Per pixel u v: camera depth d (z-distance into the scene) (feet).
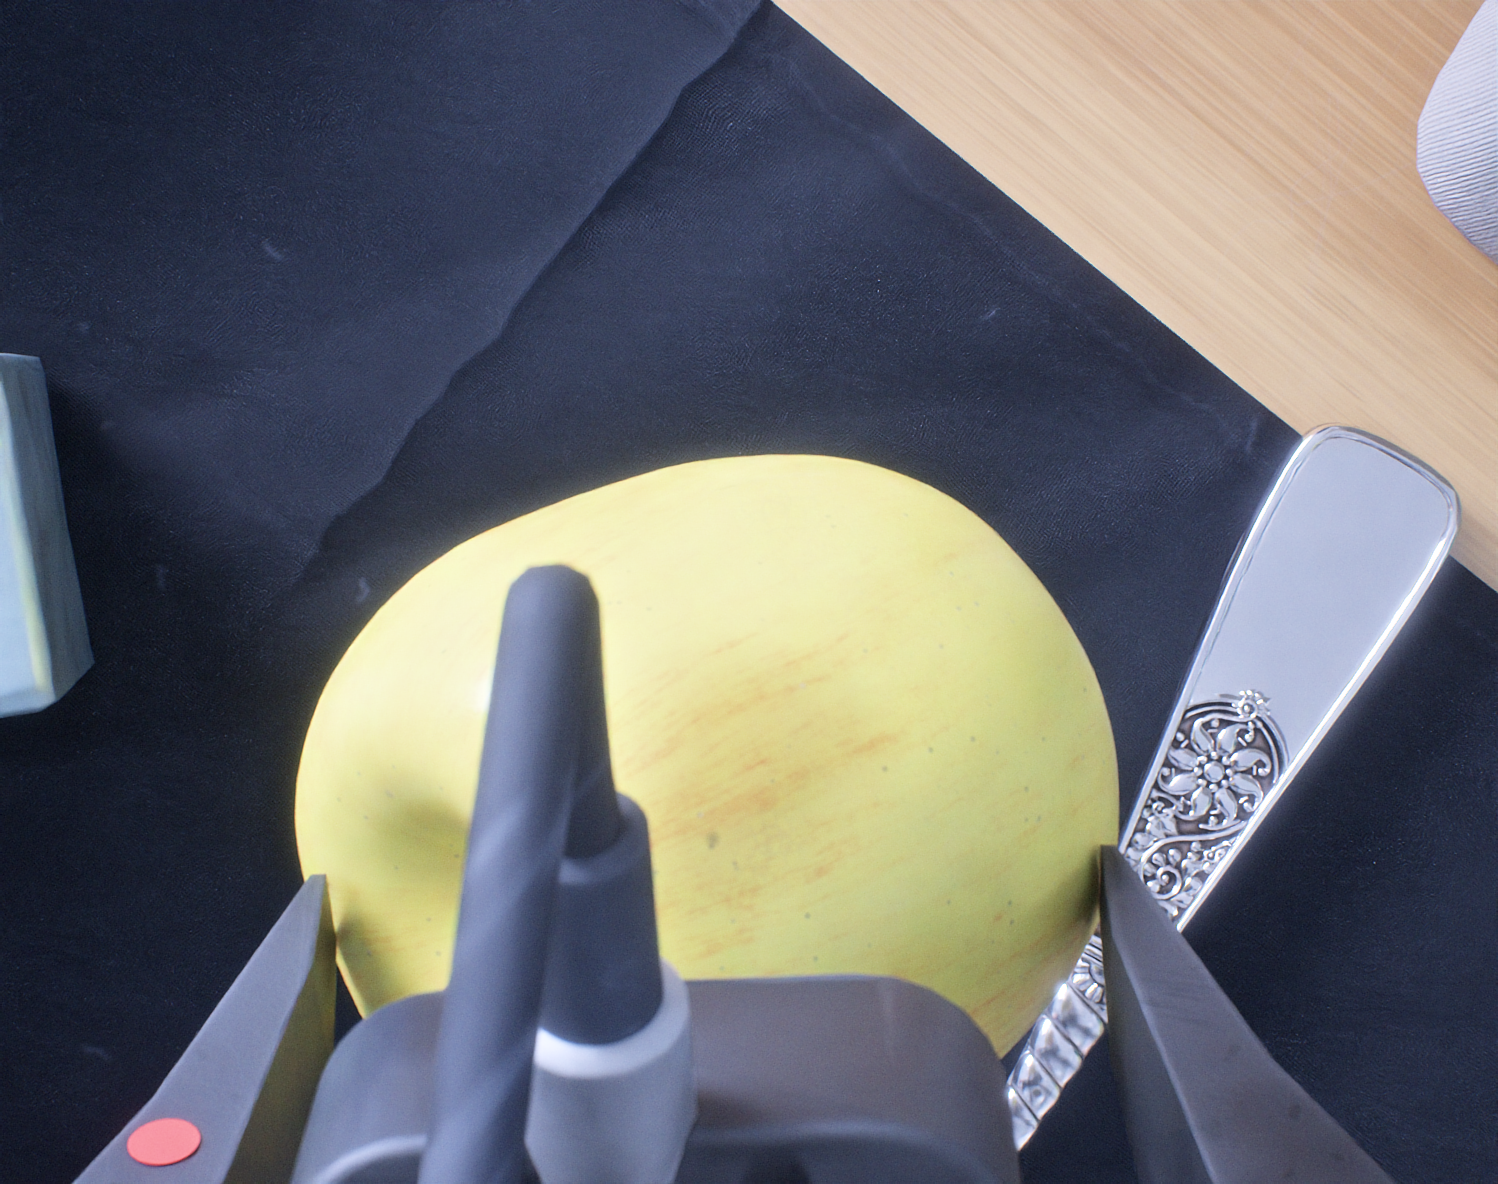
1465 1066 1.744
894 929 1.234
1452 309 1.726
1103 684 1.720
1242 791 1.706
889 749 1.235
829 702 1.232
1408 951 1.739
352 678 1.287
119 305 1.673
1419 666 1.732
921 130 1.698
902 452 1.706
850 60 1.697
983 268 1.704
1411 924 1.738
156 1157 1.185
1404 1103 1.743
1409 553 1.709
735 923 1.210
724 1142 0.795
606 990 0.759
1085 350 1.711
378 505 1.686
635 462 1.696
